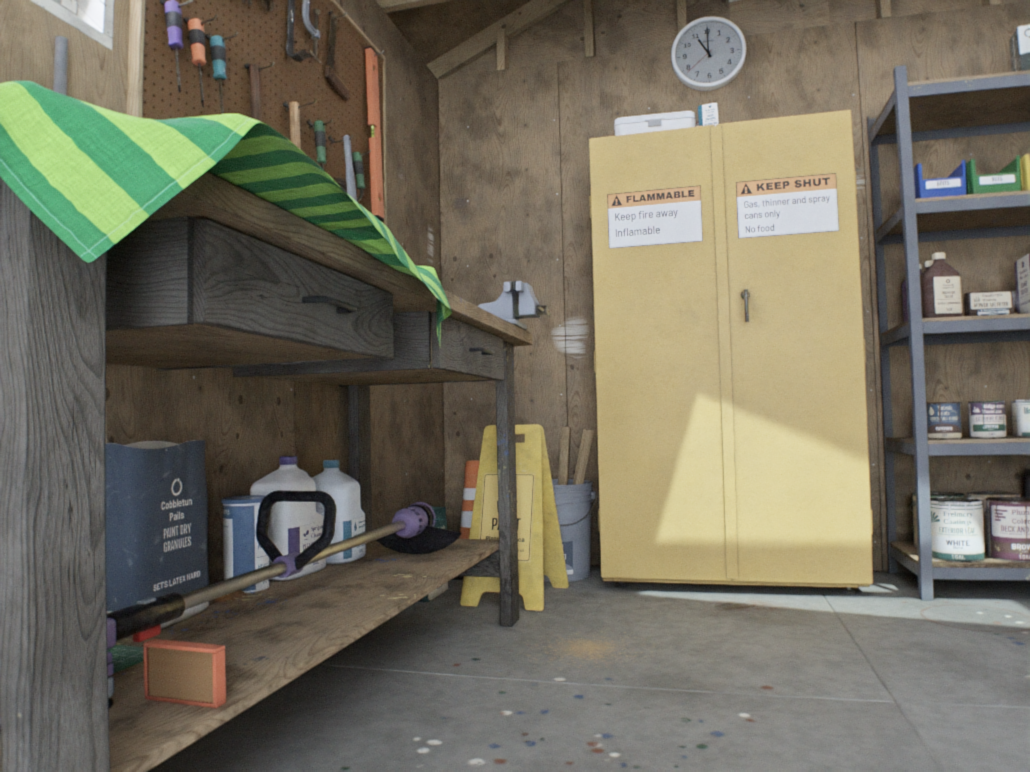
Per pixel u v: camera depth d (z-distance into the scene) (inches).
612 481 101.11
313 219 39.01
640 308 101.02
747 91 115.47
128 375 56.62
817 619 83.79
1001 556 90.59
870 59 110.83
